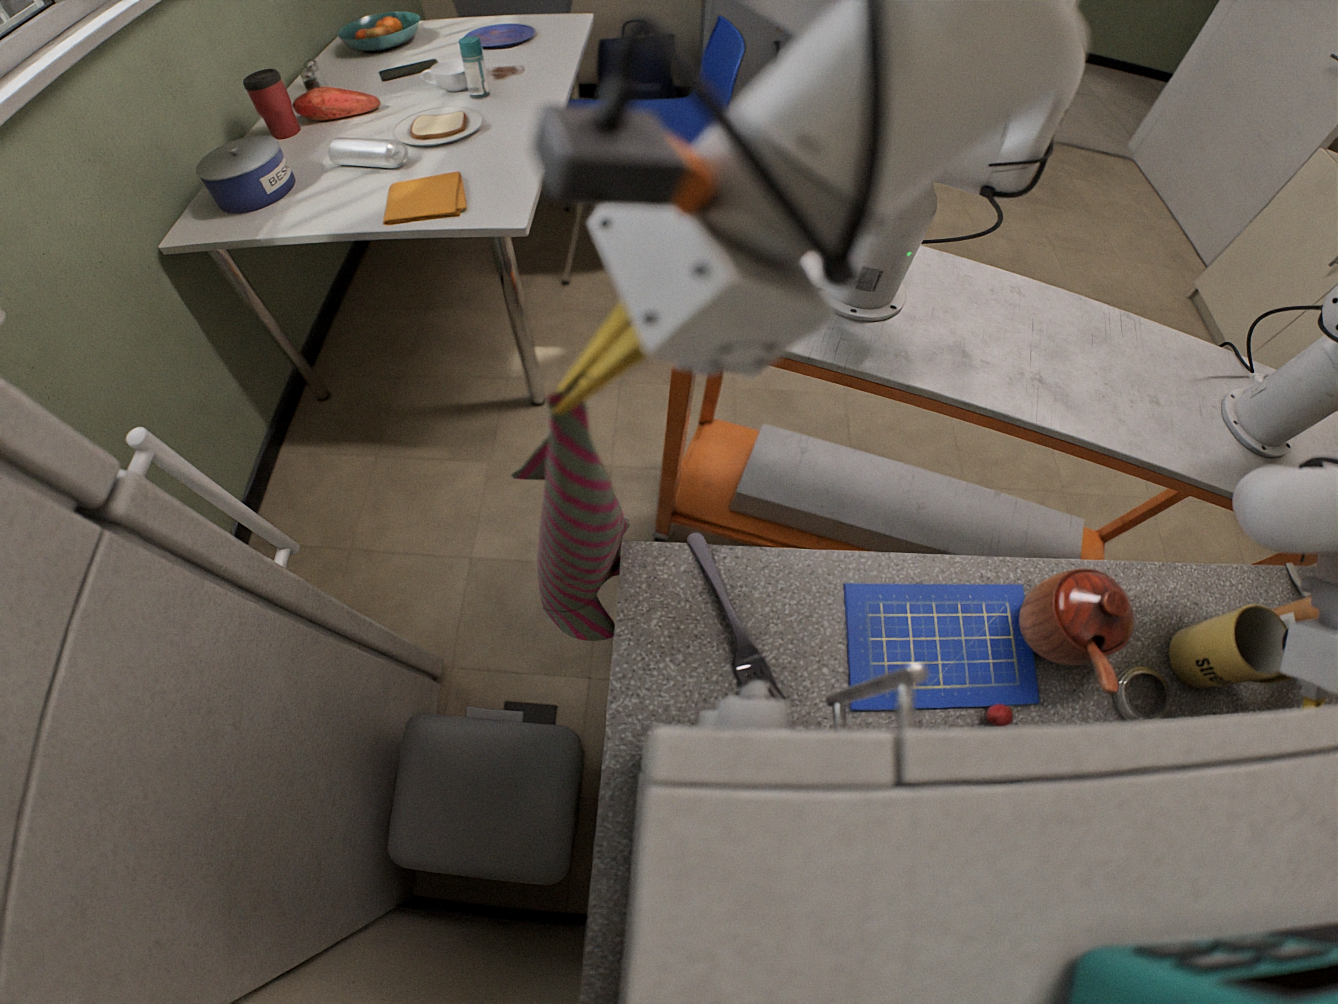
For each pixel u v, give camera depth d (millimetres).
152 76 985
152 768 491
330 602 862
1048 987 221
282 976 682
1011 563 600
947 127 179
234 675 632
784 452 1331
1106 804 260
